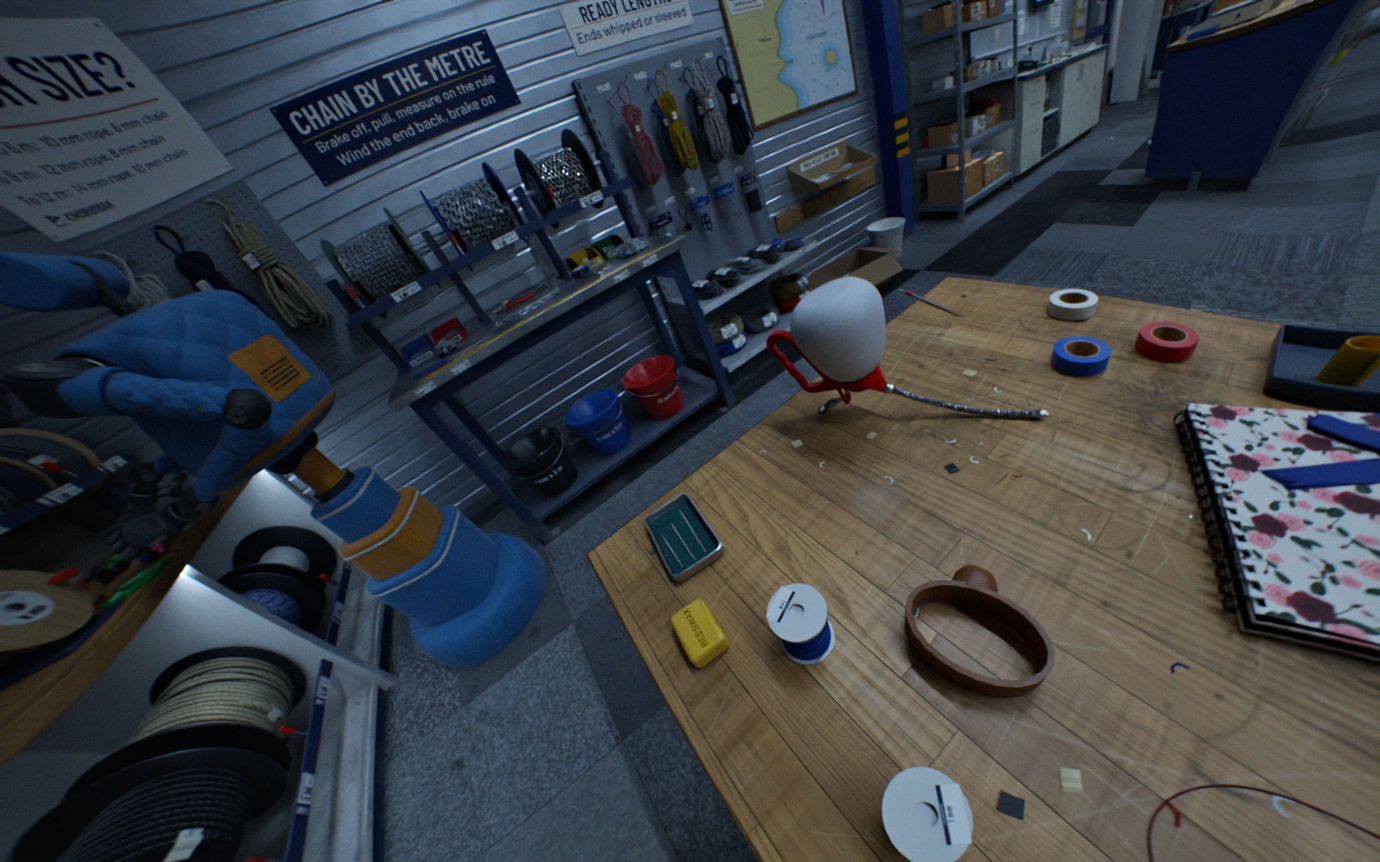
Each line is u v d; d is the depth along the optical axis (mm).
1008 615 253
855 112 2617
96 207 1030
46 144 951
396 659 1567
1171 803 162
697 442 2027
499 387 2041
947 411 435
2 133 919
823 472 431
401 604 1297
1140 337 391
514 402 2112
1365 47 3356
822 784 231
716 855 810
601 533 1756
